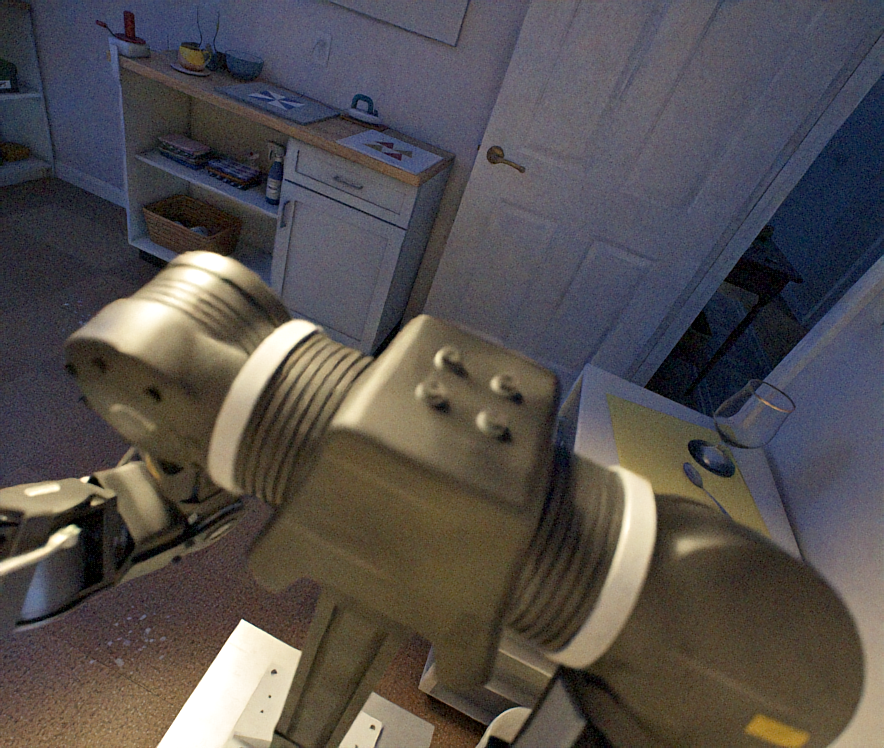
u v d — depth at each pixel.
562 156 1.763
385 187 1.735
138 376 0.237
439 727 1.234
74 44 2.345
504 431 0.223
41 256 2.213
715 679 0.216
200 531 0.426
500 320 2.167
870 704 0.602
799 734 0.212
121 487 0.390
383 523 0.222
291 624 1.325
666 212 1.751
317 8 1.915
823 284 4.273
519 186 1.856
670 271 1.848
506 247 1.992
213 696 0.761
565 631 0.227
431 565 0.226
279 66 2.074
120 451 1.579
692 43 1.496
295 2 1.931
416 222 1.866
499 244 1.995
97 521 0.368
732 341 2.582
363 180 1.749
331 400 0.243
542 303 2.067
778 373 1.041
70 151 2.675
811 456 0.866
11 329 1.841
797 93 1.484
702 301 1.906
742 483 0.851
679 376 2.981
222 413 0.240
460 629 0.243
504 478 0.201
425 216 1.965
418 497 0.206
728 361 3.324
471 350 0.266
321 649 0.382
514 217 1.922
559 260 1.954
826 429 0.861
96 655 1.155
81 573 0.356
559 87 1.656
